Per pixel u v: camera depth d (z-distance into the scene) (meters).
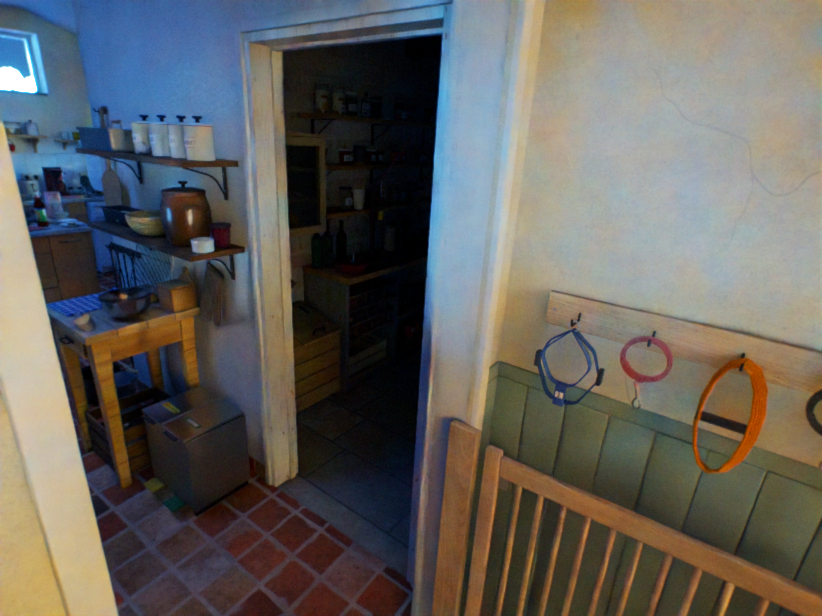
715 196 0.954
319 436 2.772
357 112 3.242
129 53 2.178
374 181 3.505
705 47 0.905
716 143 0.932
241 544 2.019
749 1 0.851
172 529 2.076
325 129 3.048
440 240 1.221
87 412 2.434
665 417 1.118
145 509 2.177
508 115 1.030
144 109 2.224
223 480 2.212
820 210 0.863
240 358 2.254
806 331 0.921
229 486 2.252
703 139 0.943
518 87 1.011
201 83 1.901
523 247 1.236
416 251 3.691
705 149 0.945
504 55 1.007
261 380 2.158
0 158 0.353
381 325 3.423
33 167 5.354
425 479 1.481
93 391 2.882
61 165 5.564
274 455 2.289
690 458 1.105
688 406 1.087
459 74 1.075
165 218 1.889
